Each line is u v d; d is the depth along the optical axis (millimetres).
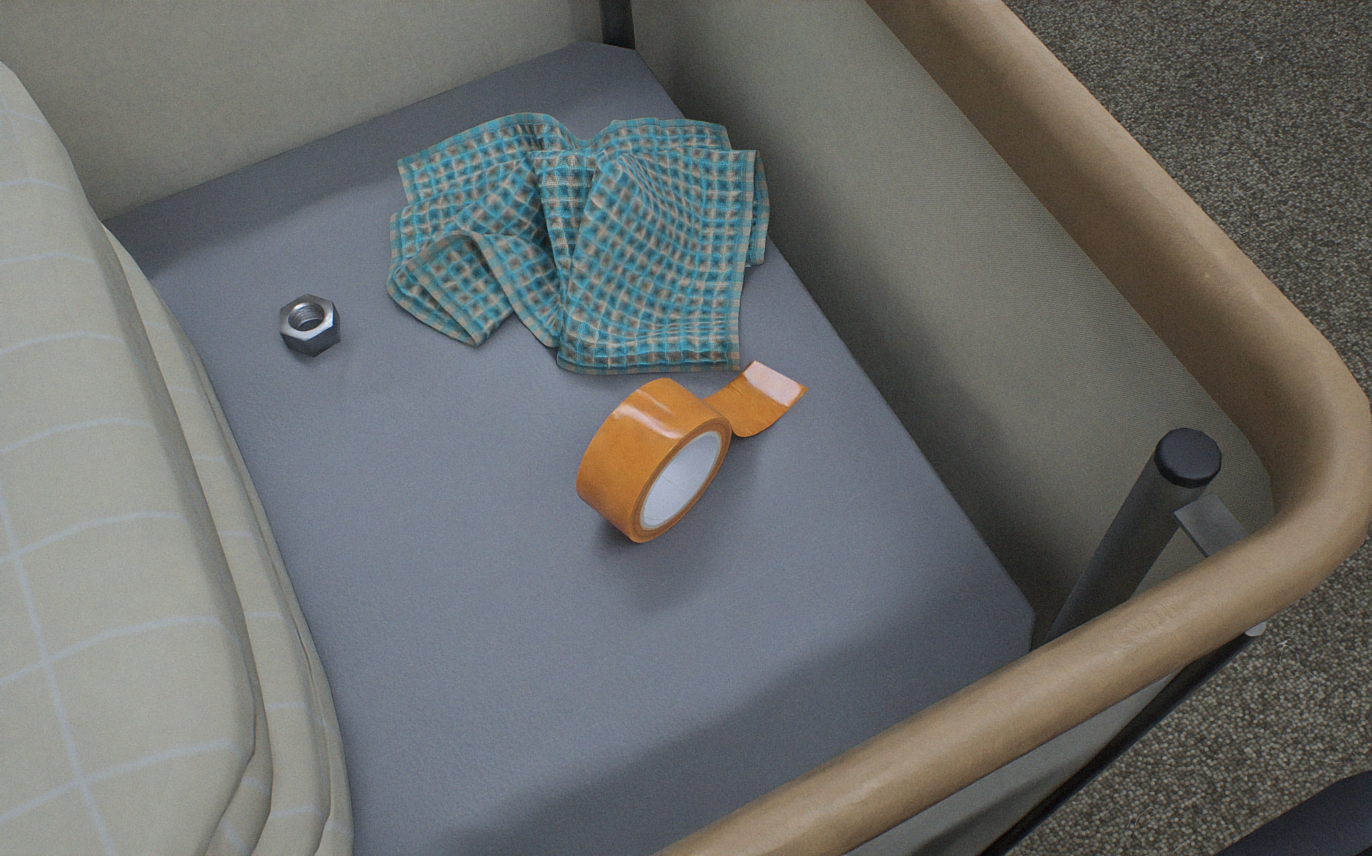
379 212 768
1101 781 1102
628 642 621
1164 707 494
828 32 660
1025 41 506
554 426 686
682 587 635
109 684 409
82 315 497
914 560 638
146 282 650
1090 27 1582
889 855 500
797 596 630
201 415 605
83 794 392
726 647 618
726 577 637
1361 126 1483
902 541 644
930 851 599
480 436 684
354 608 635
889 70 617
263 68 788
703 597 632
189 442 586
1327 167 1452
